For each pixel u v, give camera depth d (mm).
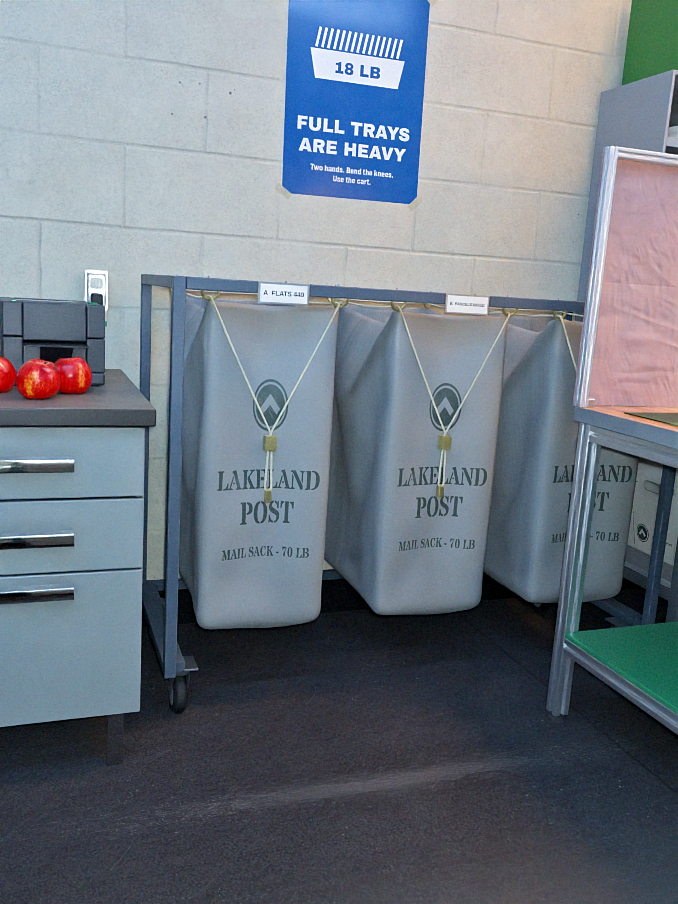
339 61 2243
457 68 2358
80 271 2131
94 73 2051
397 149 2346
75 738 1785
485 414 1983
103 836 1482
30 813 1532
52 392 1543
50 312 1695
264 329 1801
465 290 2505
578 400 1858
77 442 1504
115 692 1623
